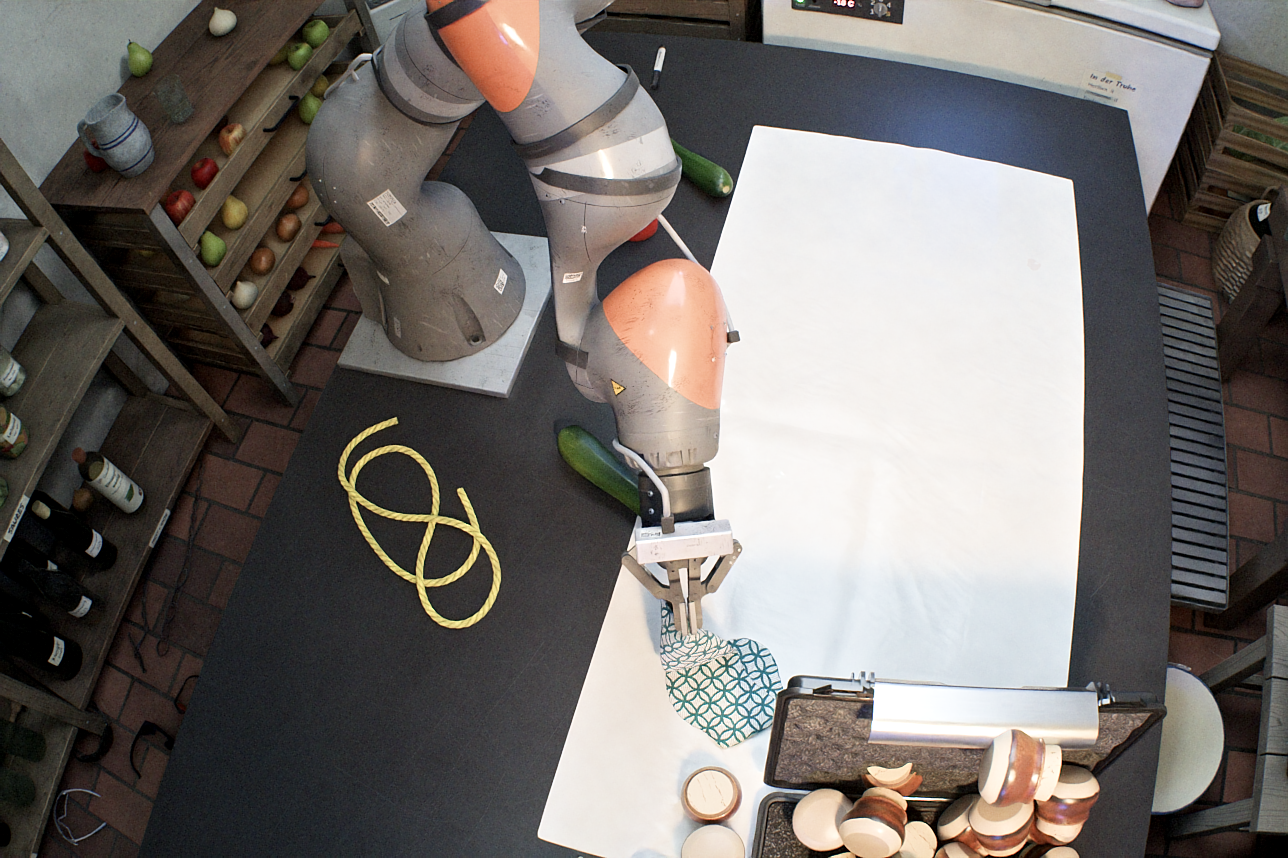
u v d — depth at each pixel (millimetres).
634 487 1116
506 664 1054
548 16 648
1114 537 1035
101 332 1625
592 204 733
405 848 943
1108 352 1179
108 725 1749
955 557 1054
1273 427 1804
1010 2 1532
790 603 1051
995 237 1308
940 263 1290
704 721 986
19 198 1286
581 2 682
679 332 798
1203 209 2134
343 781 992
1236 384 1881
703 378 819
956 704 665
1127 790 867
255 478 2074
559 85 675
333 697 1052
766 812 897
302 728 1033
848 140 1452
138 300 2029
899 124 1466
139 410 2065
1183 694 1363
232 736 1033
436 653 1071
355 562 1148
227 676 1078
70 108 1657
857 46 1780
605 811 948
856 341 1234
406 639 1084
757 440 1170
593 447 1143
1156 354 1167
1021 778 610
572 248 781
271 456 2102
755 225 1369
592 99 690
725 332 848
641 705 1010
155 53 1827
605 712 1010
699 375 815
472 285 1217
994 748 635
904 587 1043
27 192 1296
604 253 805
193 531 2011
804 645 1022
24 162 1568
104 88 1745
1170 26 1399
